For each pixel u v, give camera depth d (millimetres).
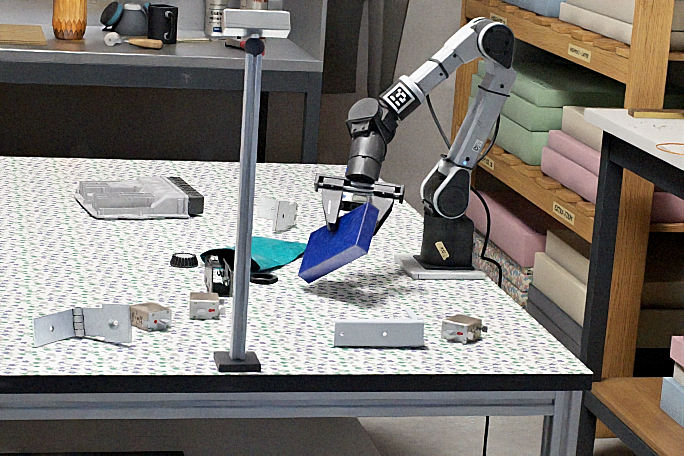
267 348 2488
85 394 2333
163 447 3470
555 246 4884
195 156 5554
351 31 5559
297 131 5609
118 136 5483
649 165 3773
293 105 5585
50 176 3554
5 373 2299
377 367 2436
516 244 5153
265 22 2280
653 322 4431
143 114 5484
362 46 5589
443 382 2431
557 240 4868
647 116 3948
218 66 4628
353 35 5567
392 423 4393
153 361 2393
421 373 2422
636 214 4258
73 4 4724
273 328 2589
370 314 2701
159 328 2542
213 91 5516
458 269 2968
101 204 3221
